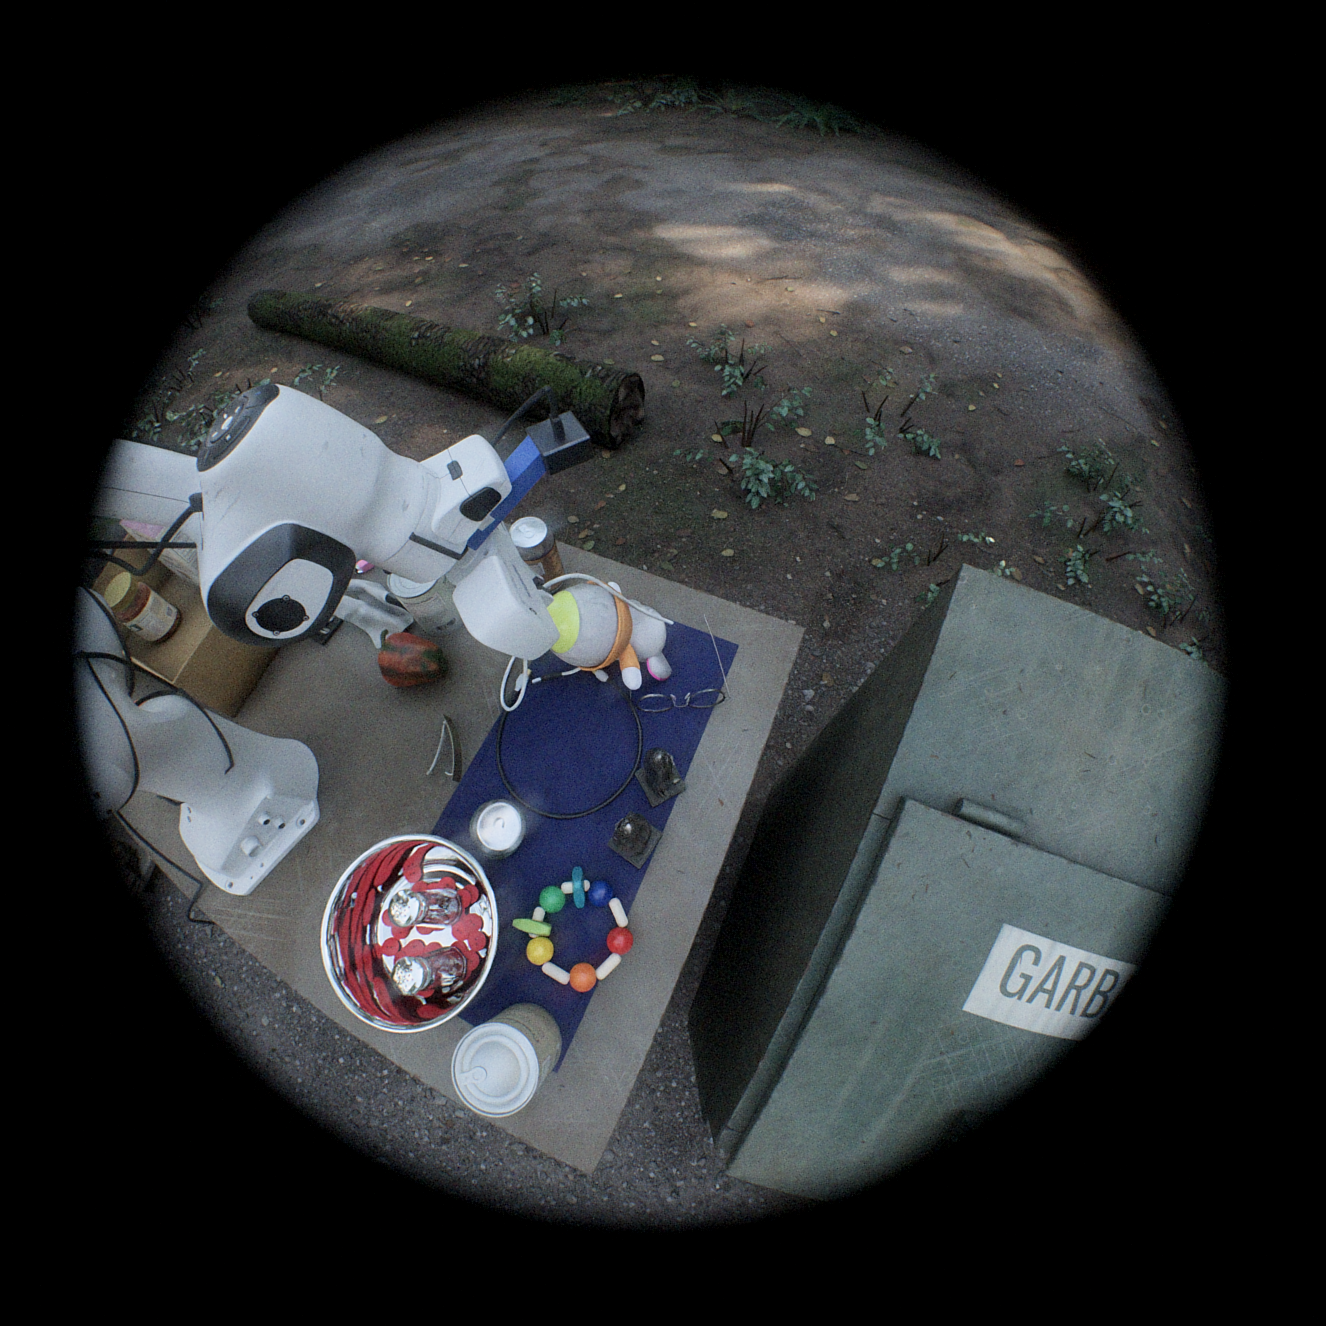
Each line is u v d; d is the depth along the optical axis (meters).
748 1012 0.662
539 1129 0.487
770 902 0.844
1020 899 0.455
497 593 0.410
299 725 0.710
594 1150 0.477
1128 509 1.883
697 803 0.648
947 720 0.506
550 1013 0.543
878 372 2.314
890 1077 0.463
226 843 0.560
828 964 0.508
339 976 0.498
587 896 0.601
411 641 0.691
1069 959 0.438
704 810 0.644
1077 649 0.484
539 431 0.403
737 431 2.329
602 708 0.710
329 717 0.715
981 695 0.501
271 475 0.278
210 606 0.306
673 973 0.561
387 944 0.570
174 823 0.643
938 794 0.502
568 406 2.160
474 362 2.278
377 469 0.326
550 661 0.746
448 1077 0.511
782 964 0.606
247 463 0.266
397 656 0.673
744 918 1.038
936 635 0.522
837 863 0.562
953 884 0.470
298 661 0.759
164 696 0.487
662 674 0.695
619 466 2.240
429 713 0.715
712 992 1.031
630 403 2.229
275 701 0.729
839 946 0.499
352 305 2.610
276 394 0.275
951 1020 0.457
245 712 0.722
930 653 0.522
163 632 0.763
